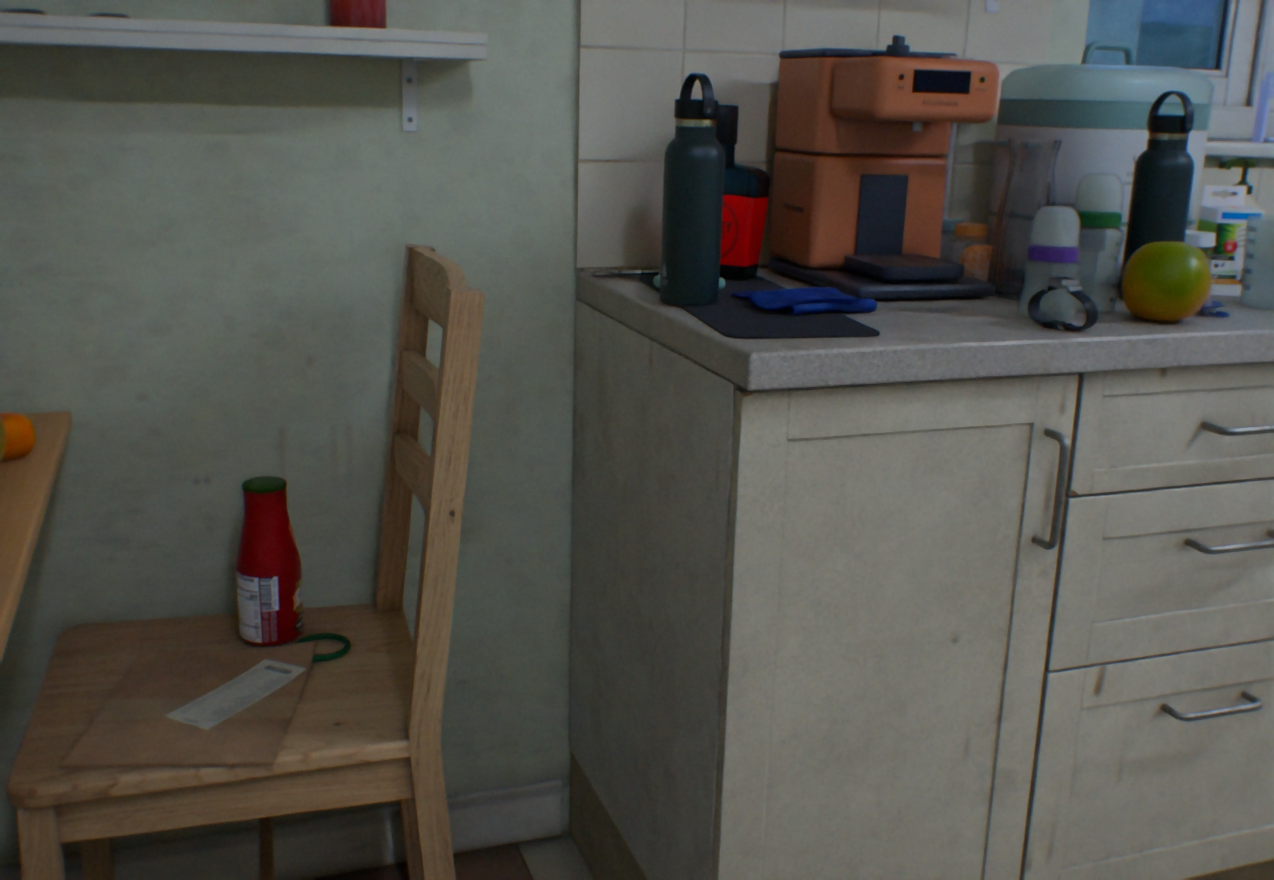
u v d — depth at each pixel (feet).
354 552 5.888
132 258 5.253
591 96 5.699
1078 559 4.866
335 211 5.477
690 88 4.911
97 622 5.575
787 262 5.848
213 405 5.510
